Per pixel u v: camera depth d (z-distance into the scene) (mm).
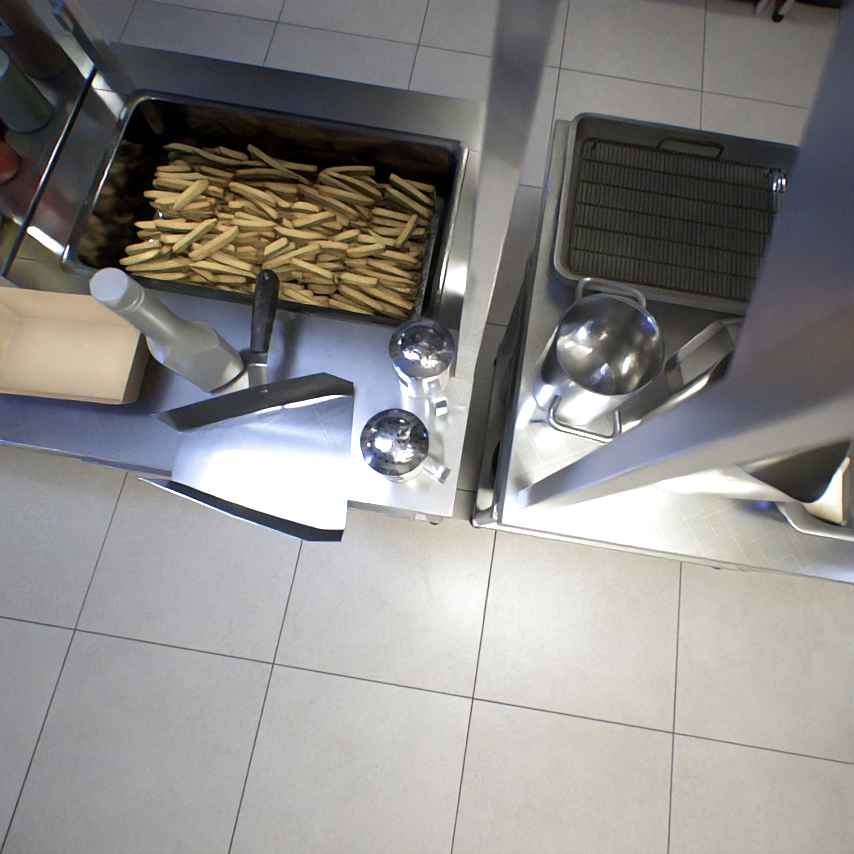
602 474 277
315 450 577
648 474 233
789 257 157
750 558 564
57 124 677
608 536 565
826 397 118
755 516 576
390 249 689
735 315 640
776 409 136
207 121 713
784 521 576
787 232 160
